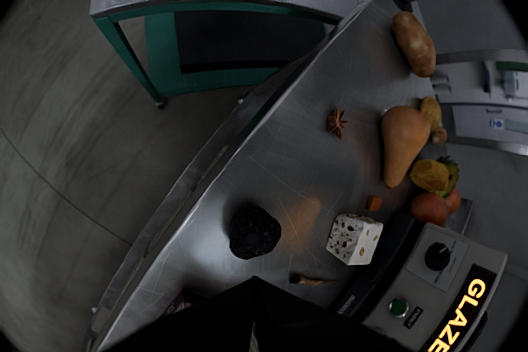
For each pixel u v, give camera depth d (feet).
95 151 2.533
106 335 0.426
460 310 0.352
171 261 0.486
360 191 0.742
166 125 2.950
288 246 0.639
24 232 1.974
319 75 0.556
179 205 2.406
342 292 0.880
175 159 3.120
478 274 0.370
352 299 0.779
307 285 0.735
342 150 0.653
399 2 1.103
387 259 0.780
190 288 0.524
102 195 2.699
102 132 2.530
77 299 2.624
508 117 3.280
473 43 1.848
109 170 2.690
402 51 0.694
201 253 0.517
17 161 1.794
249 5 0.768
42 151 2.064
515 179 0.907
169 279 0.492
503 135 4.004
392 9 0.668
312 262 0.711
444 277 0.500
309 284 0.706
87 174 2.531
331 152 0.633
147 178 2.985
